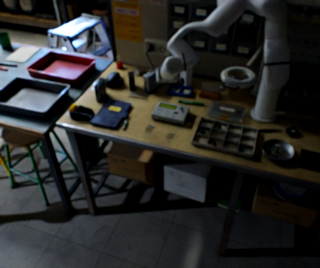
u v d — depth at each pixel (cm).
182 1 160.3
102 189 222.7
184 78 173.6
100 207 211.1
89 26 254.0
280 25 123.1
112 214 206.8
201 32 151.2
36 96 177.9
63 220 203.9
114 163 197.6
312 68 159.7
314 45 152.3
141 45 185.4
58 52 206.1
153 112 153.4
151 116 156.5
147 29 177.6
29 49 222.0
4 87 175.7
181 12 148.0
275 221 201.1
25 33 427.4
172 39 124.8
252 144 139.7
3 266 181.2
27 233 197.1
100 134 147.3
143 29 178.4
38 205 213.1
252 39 147.7
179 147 139.3
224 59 173.1
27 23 407.1
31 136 191.6
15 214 207.9
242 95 169.2
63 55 205.9
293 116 154.8
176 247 188.6
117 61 189.6
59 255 185.8
